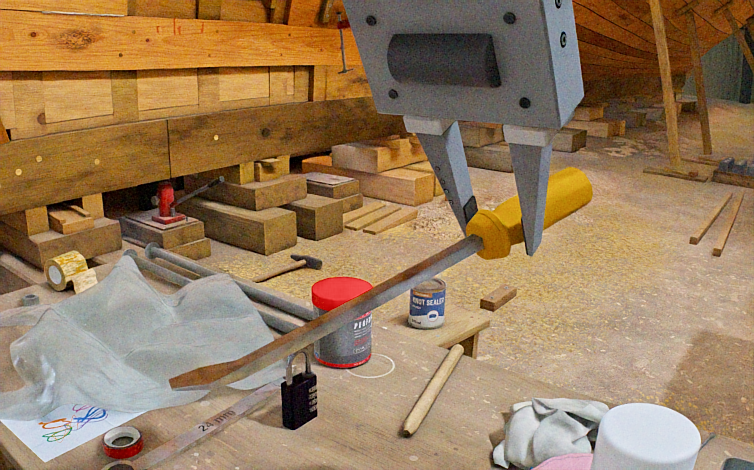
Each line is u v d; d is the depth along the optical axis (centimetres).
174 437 61.9
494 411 67.5
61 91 254.7
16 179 241.8
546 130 33.0
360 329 75.7
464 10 30.1
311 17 350.7
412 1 31.5
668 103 534.7
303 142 375.7
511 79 31.2
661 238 364.6
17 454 56.7
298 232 360.2
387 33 33.9
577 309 265.4
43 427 61.7
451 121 38.3
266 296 94.3
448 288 288.9
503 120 33.2
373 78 36.8
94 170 270.9
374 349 81.7
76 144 261.2
